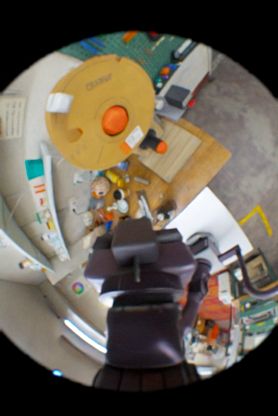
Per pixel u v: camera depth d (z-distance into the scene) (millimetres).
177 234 91
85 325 1008
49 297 1040
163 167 427
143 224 77
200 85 424
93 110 77
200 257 398
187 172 390
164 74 237
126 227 76
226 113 494
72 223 980
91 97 60
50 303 909
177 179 428
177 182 434
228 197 896
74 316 1047
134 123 140
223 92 344
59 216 734
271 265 529
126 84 64
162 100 143
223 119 559
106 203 788
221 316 1387
